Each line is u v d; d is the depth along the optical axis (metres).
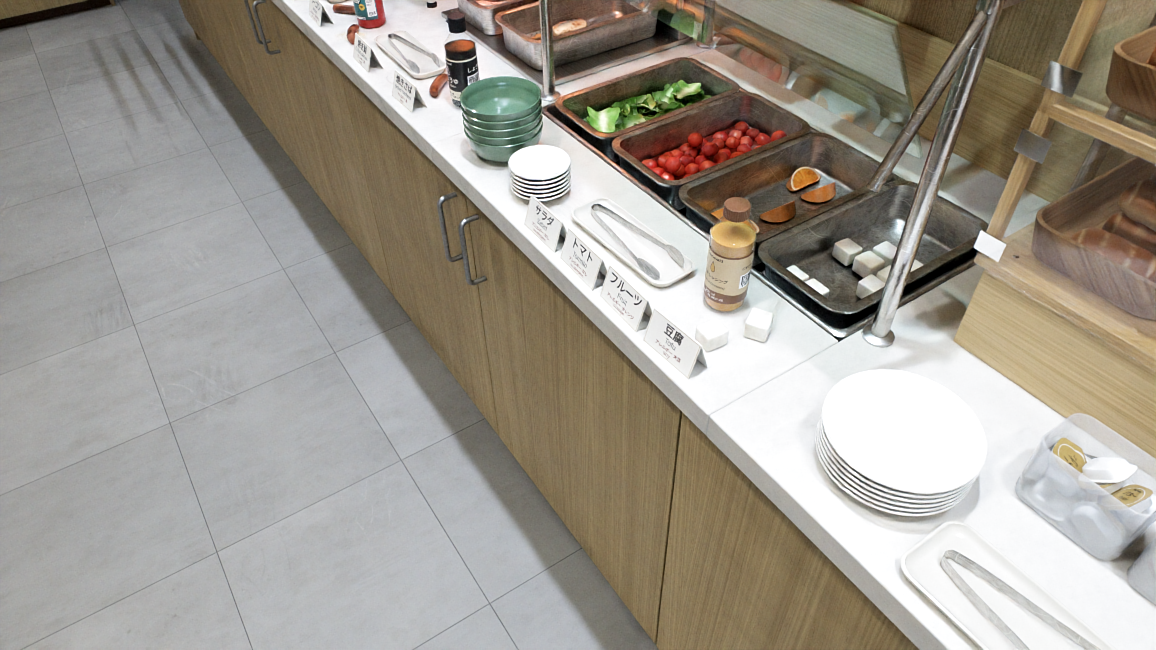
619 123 1.441
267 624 1.645
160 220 2.705
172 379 2.160
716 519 1.056
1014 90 1.177
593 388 1.240
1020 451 0.867
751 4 1.556
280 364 2.192
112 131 3.157
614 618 1.636
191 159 2.988
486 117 1.233
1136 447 0.839
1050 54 1.134
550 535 1.781
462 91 1.283
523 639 1.608
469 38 1.679
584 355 1.218
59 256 2.572
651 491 1.207
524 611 1.652
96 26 3.921
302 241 2.599
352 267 2.494
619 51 1.588
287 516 1.834
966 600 0.739
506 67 1.575
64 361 2.221
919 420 0.844
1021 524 0.801
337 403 2.083
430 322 1.981
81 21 3.971
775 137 1.369
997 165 1.249
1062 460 0.793
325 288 2.423
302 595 1.690
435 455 1.951
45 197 2.825
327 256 2.538
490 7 1.602
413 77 1.554
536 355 1.406
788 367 0.966
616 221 1.184
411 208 1.714
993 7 0.703
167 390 2.131
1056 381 0.889
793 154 1.323
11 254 2.586
